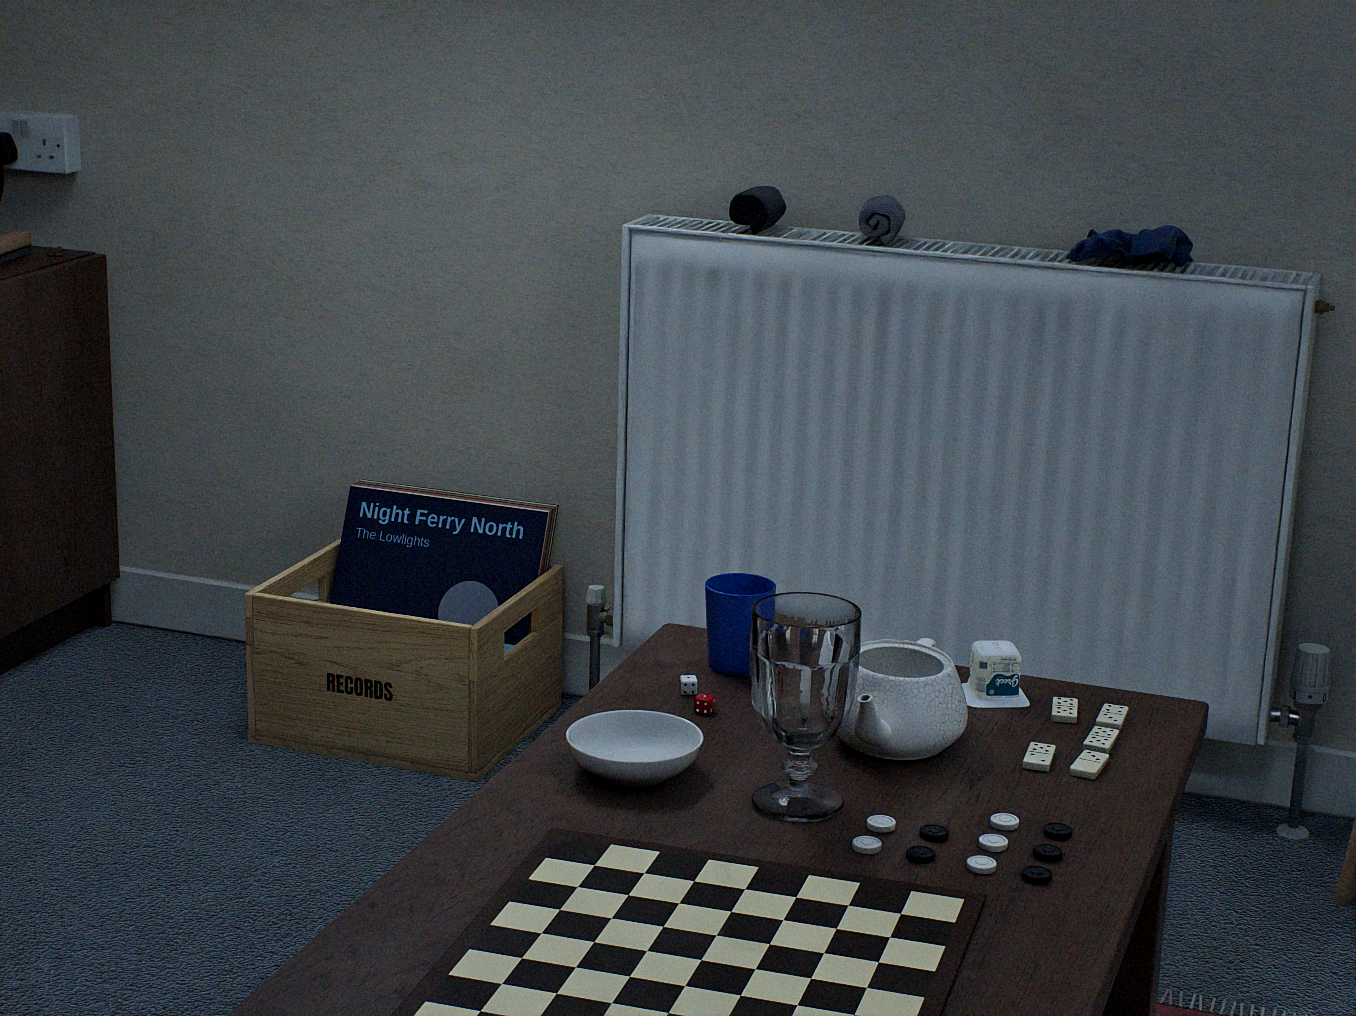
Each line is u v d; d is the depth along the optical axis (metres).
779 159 3.093
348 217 3.335
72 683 3.394
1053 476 2.950
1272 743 3.065
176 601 3.602
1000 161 2.993
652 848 1.847
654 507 3.148
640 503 3.159
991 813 1.941
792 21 3.037
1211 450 2.868
